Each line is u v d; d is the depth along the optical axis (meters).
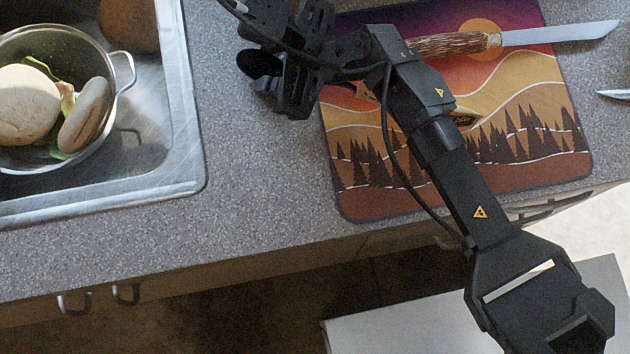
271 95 0.685
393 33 0.550
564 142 0.706
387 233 1.033
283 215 0.680
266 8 0.553
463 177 0.512
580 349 0.447
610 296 0.827
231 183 0.690
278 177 0.692
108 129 0.793
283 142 0.705
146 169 0.870
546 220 1.609
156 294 1.269
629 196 1.631
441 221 0.476
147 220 0.676
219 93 0.722
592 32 0.736
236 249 0.668
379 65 0.517
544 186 0.693
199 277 1.113
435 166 0.515
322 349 1.507
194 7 0.755
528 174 0.694
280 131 0.709
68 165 0.771
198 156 0.694
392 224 0.678
